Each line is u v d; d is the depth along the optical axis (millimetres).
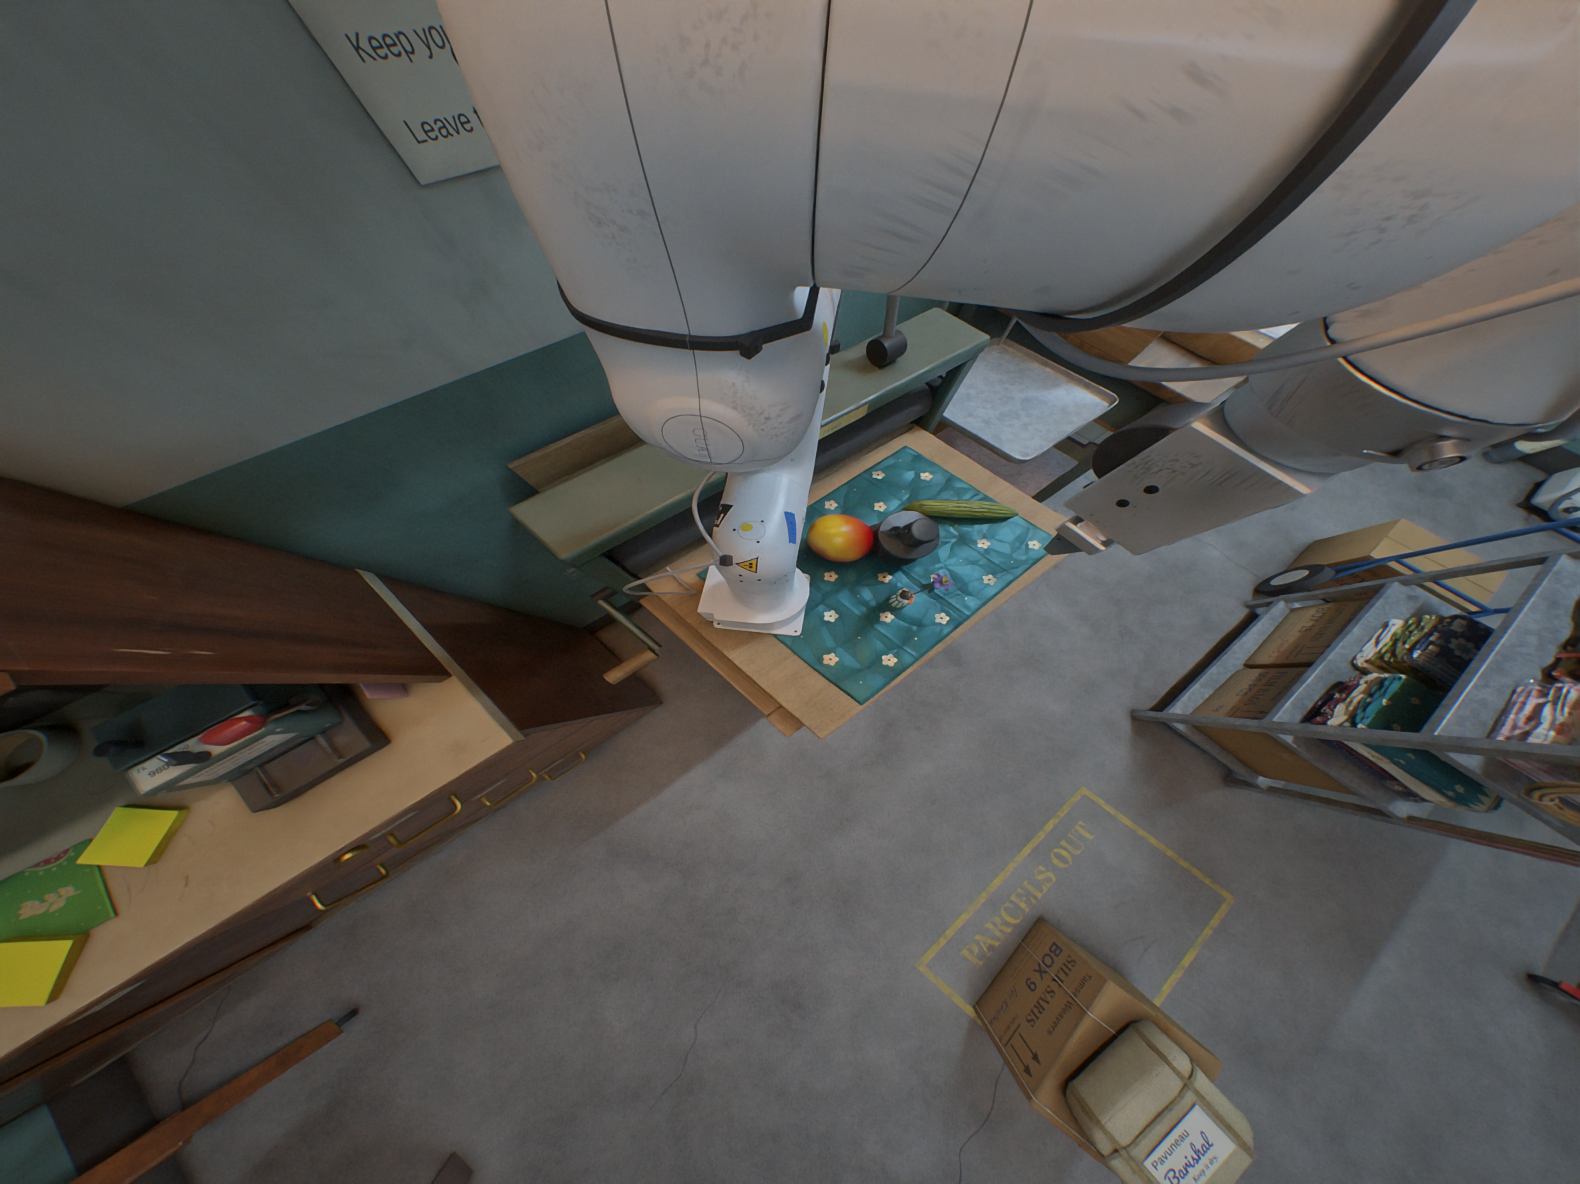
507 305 438
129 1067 966
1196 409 174
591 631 1373
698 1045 1026
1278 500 148
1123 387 903
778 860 1180
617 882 1144
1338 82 53
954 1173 962
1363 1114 1033
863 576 606
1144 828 1254
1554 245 81
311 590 489
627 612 1419
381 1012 1022
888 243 79
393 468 516
